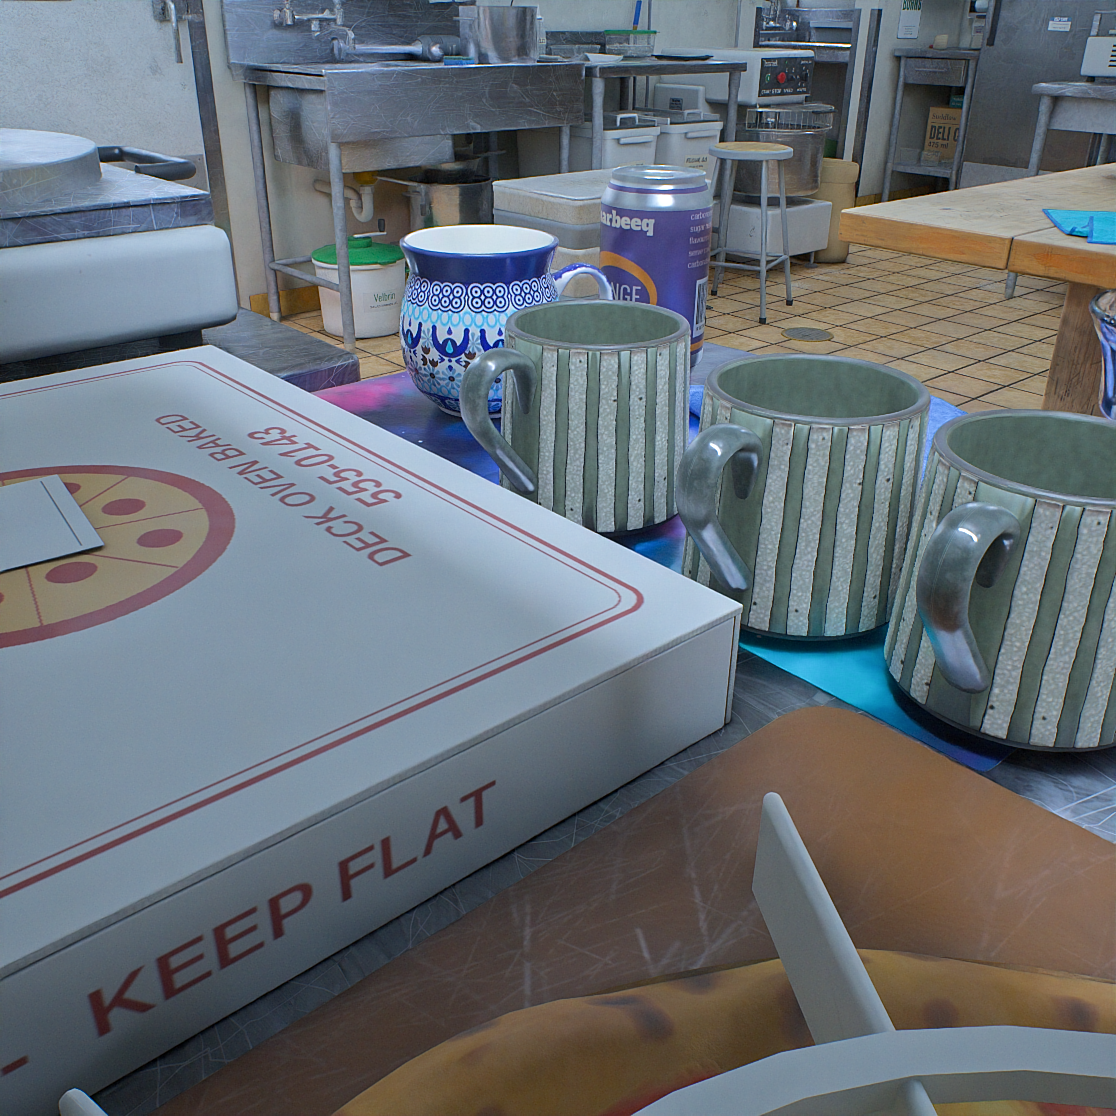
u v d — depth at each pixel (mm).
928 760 313
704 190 617
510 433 457
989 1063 165
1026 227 1277
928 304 4483
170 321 767
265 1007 249
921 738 342
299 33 3838
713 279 4859
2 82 3276
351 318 3698
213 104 3753
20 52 3279
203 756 261
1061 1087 166
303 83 3400
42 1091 219
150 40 3508
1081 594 302
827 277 4918
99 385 513
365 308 3874
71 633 311
